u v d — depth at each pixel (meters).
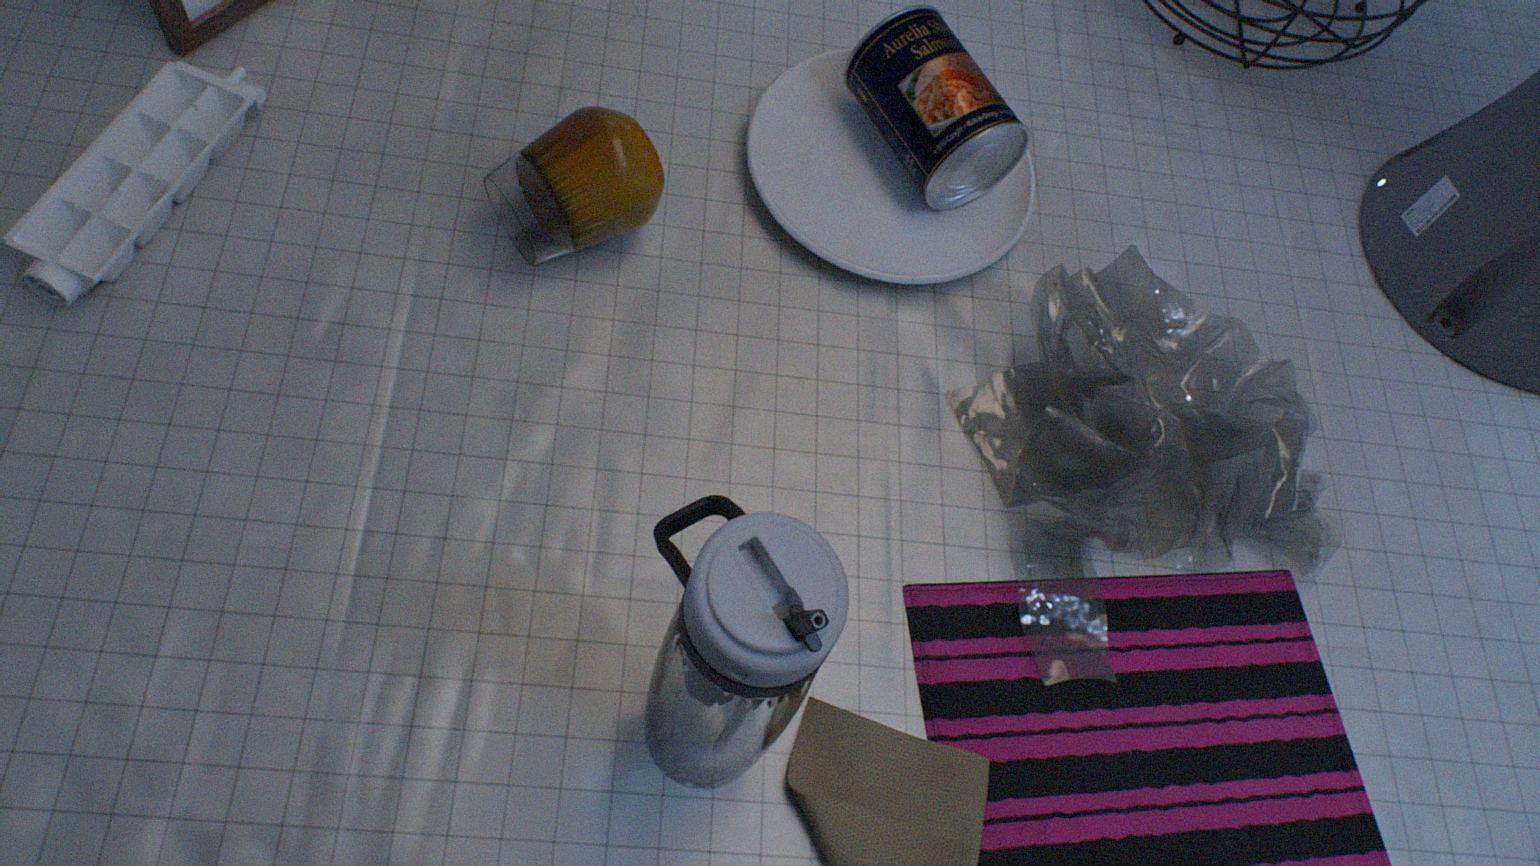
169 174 0.808
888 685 0.736
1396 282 0.939
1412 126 1.045
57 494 0.707
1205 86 1.026
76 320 0.759
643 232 0.862
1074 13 1.041
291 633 0.692
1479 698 0.799
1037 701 0.746
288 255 0.806
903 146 0.868
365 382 0.772
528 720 0.691
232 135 0.826
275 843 0.641
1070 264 0.913
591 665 0.712
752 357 0.829
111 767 0.645
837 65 0.945
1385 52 1.085
